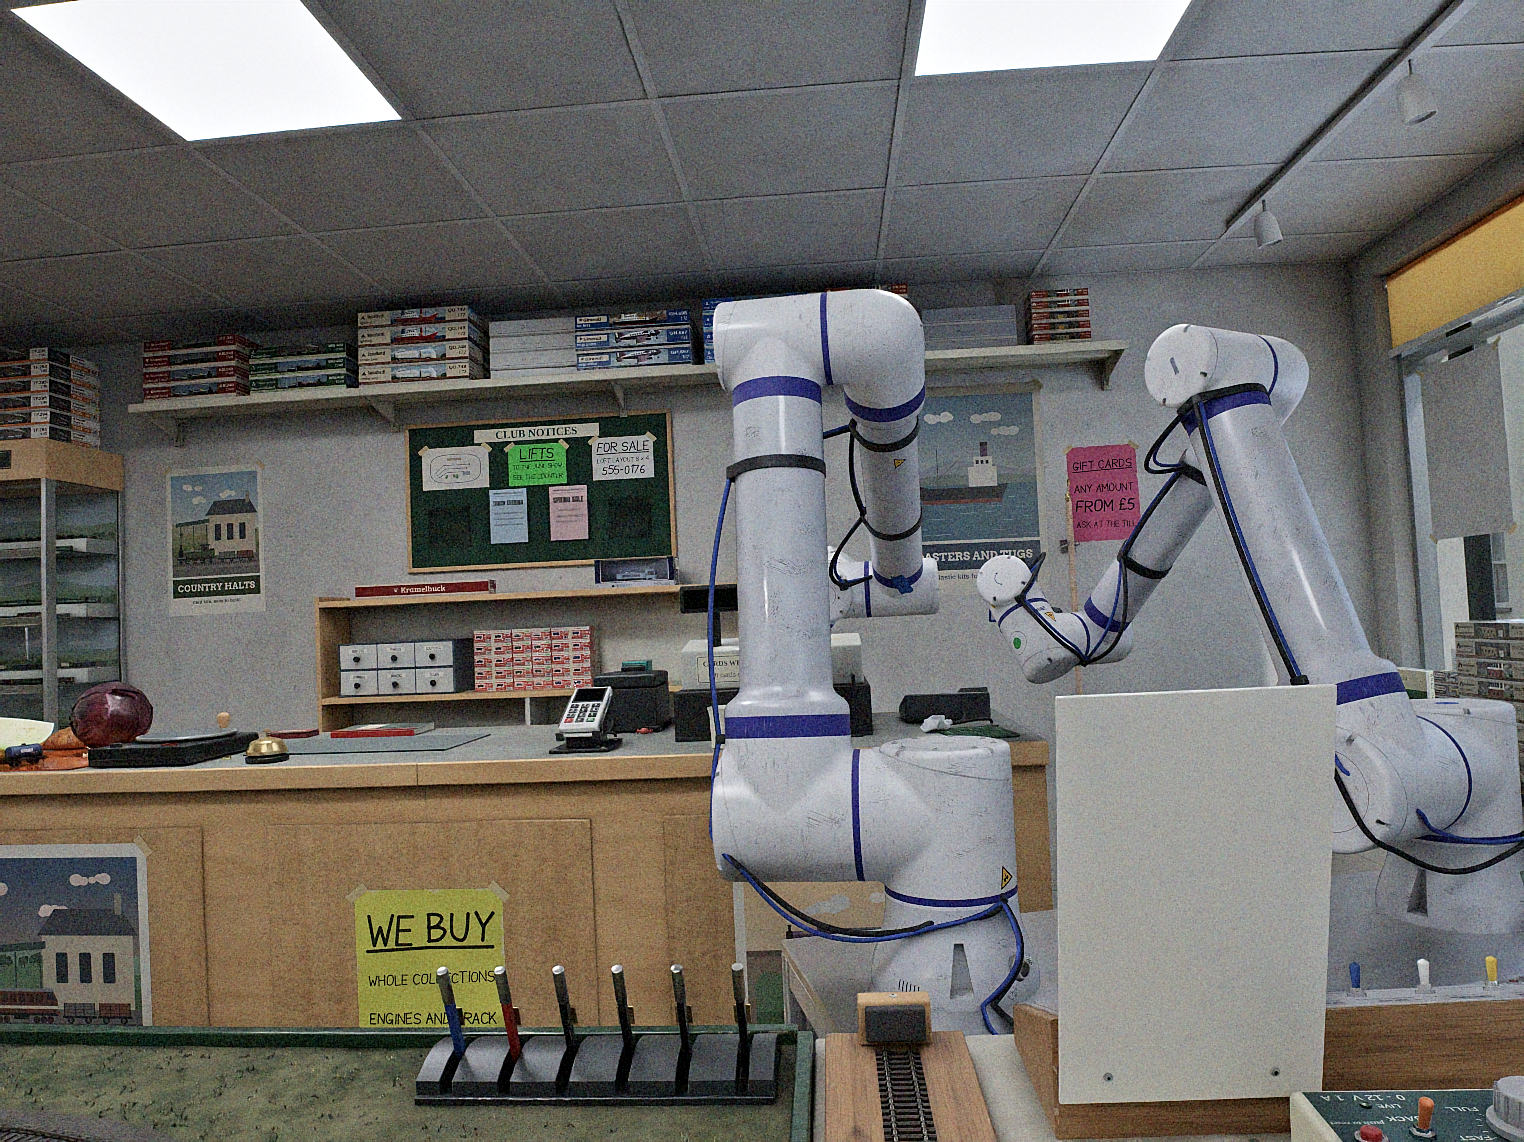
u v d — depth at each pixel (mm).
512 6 1955
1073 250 3483
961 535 3736
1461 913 1230
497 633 3674
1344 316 3673
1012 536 3723
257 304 3642
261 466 3942
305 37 2015
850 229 3210
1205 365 1358
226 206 2795
